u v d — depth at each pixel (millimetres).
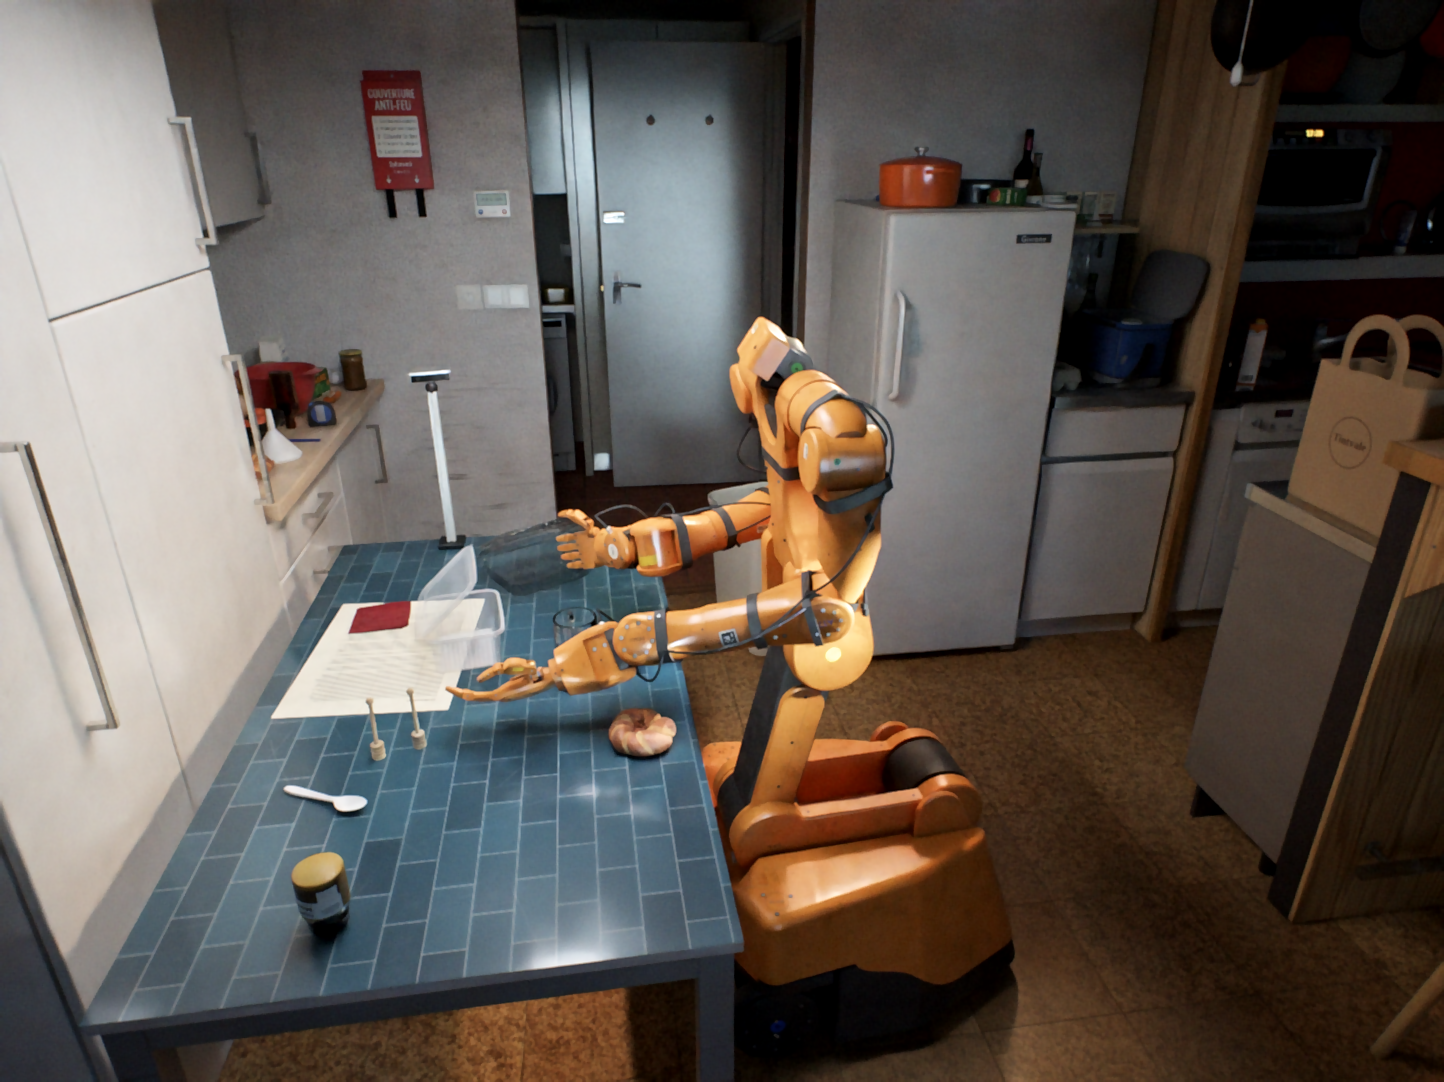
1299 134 2771
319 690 1629
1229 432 2943
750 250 4276
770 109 4086
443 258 2959
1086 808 2410
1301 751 1985
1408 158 3279
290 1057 1762
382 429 3150
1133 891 2143
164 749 1485
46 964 1183
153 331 1535
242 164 2669
